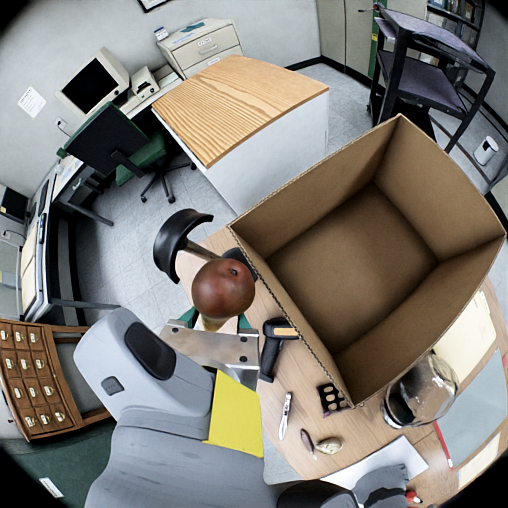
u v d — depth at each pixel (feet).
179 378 0.264
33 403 1.132
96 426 2.310
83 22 1.492
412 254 1.410
